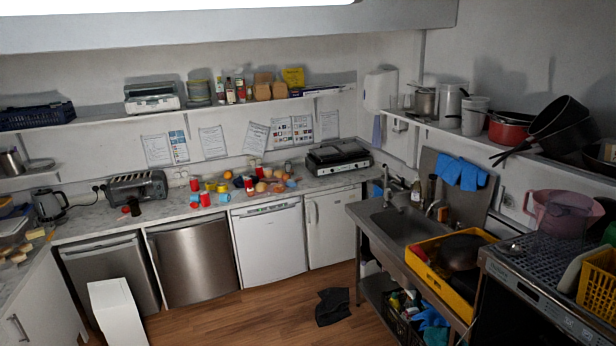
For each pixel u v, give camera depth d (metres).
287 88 2.687
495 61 1.663
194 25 1.439
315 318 2.551
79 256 2.282
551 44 1.390
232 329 2.507
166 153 2.801
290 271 2.932
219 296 2.770
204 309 2.716
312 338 2.387
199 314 2.668
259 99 2.640
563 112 1.127
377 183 2.866
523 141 1.265
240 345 2.369
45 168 2.388
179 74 2.624
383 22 1.720
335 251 3.043
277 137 3.082
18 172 2.358
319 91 2.778
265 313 2.635
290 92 2.693
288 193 2.655
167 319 2.639
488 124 1.633
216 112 2.822
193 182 2.742
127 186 2.546
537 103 1.493
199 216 2.491
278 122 3.036
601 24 1.209
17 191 2.525
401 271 1.780
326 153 2.908
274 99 2.692
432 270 1.549
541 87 1.463
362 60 2.981
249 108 2.904
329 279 2.961
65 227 2.350
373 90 2.487
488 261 1.073
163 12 1.385
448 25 1.852
